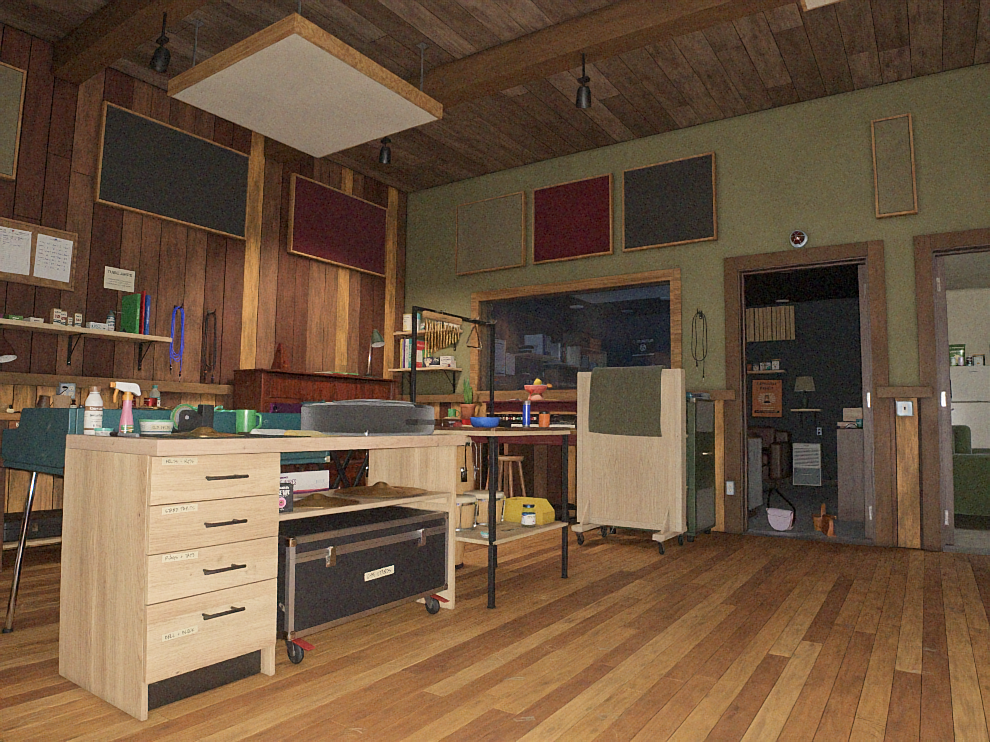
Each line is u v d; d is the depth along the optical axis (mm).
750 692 2002
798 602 3027
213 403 5091
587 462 4626
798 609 2912
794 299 8923
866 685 2037
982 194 4213
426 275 6861
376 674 2136
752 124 5098
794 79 4576
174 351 4834
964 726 1728
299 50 3423
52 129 4145
